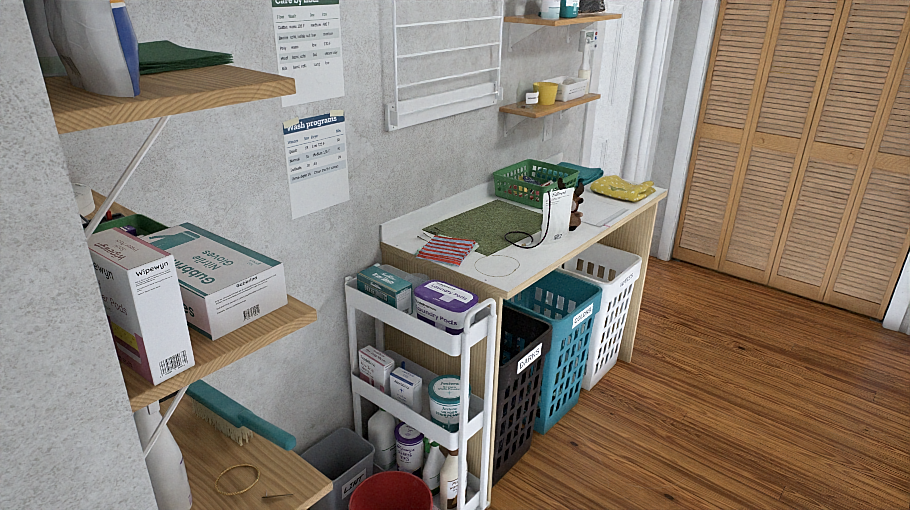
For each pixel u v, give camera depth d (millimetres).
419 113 2005
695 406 2688
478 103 2235
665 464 2372
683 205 3847
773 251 3586
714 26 3399
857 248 3314
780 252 3562
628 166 3796
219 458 1045
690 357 3024
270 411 1896
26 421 571
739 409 2675
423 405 2019
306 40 1608
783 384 2841
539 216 2270
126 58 603
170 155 1415
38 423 580
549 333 2157
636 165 3754
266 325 821
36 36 681
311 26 1607
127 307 670
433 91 2052
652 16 3412
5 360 542
